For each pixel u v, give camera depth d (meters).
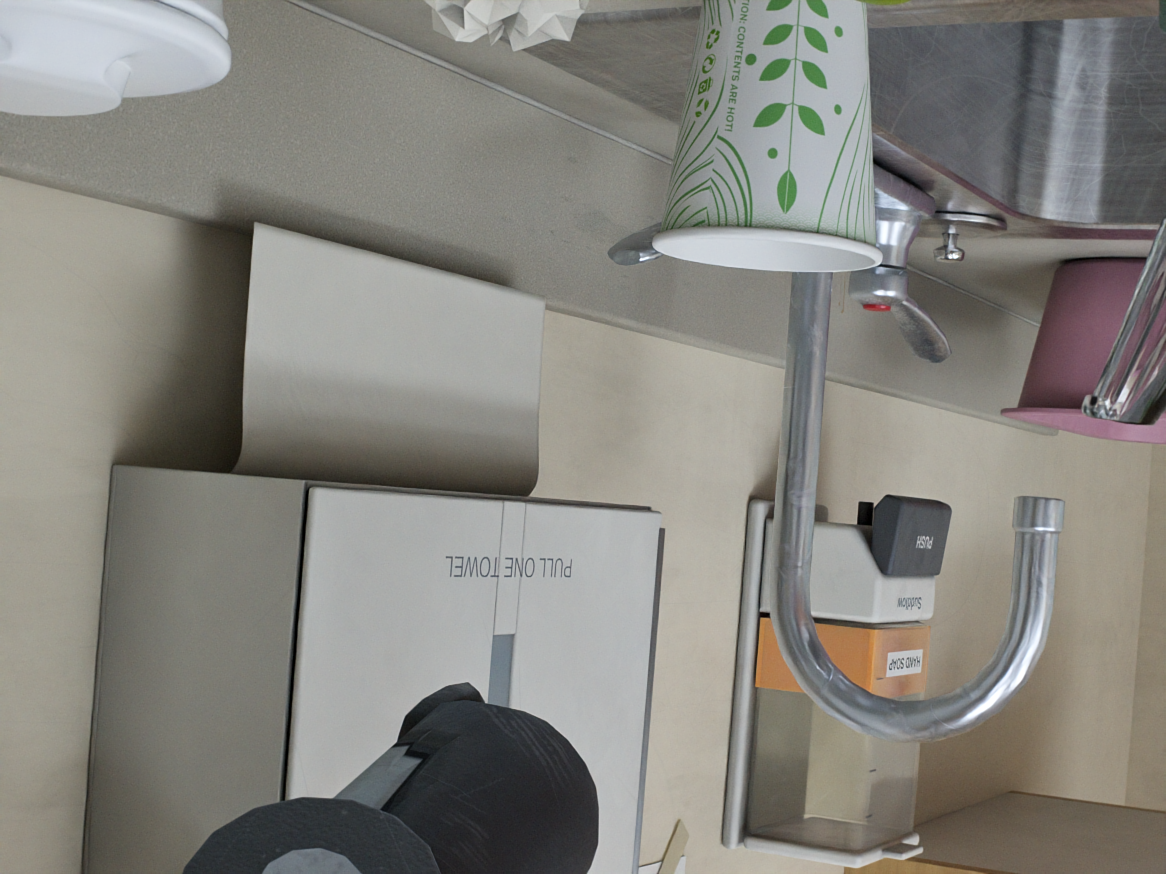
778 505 1.001
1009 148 1.132
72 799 0.713
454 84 0.884
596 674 0.865
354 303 0.788
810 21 0.618
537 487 1.009
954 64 1.029
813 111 0.615
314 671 0.678
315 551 0.674
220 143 0.740
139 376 0.735
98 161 0.681
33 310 0.683
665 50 0.806
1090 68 1.169
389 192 0.843
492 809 0.141
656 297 1.077
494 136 0.917
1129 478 2.223
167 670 0.702
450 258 0.889
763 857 1.309
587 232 1.003
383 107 0.835
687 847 1.199
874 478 1.458
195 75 0.510
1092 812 1.736
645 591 0.904
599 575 0.862
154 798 0.702
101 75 0.480
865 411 1.433
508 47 0.834
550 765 0.146
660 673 1.151
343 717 0.694
